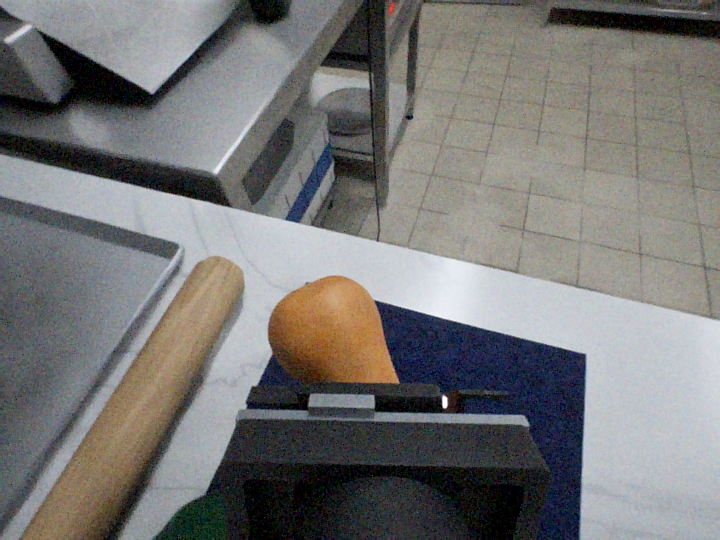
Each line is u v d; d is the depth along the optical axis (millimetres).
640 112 1819
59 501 242
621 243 1439
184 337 302
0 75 522
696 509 258
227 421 308
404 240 1514
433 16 2427
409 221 1563
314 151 1244
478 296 353
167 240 387
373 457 117
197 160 479
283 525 145
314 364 205
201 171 469
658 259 1392
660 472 270
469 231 1516
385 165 1416
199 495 282
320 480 117
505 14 2381
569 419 288
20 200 432
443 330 332
